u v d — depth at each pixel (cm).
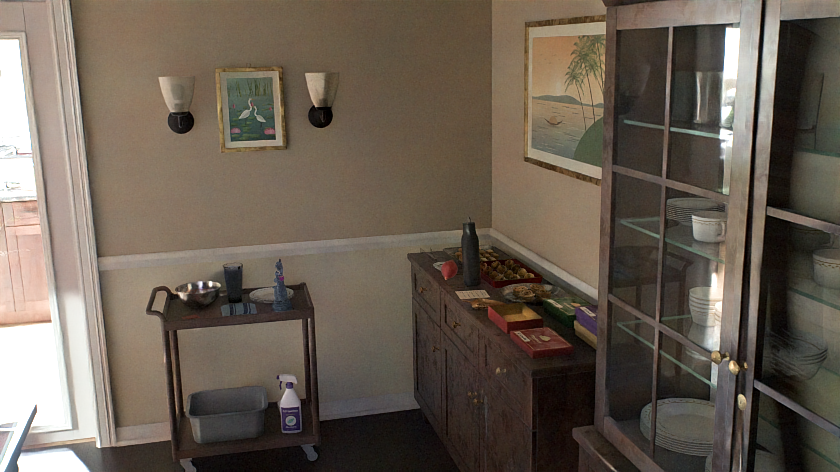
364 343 417.7
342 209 400.5
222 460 378.8
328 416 418.4
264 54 376.5
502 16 385.7
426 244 414.4
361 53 387.3
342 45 384.4
